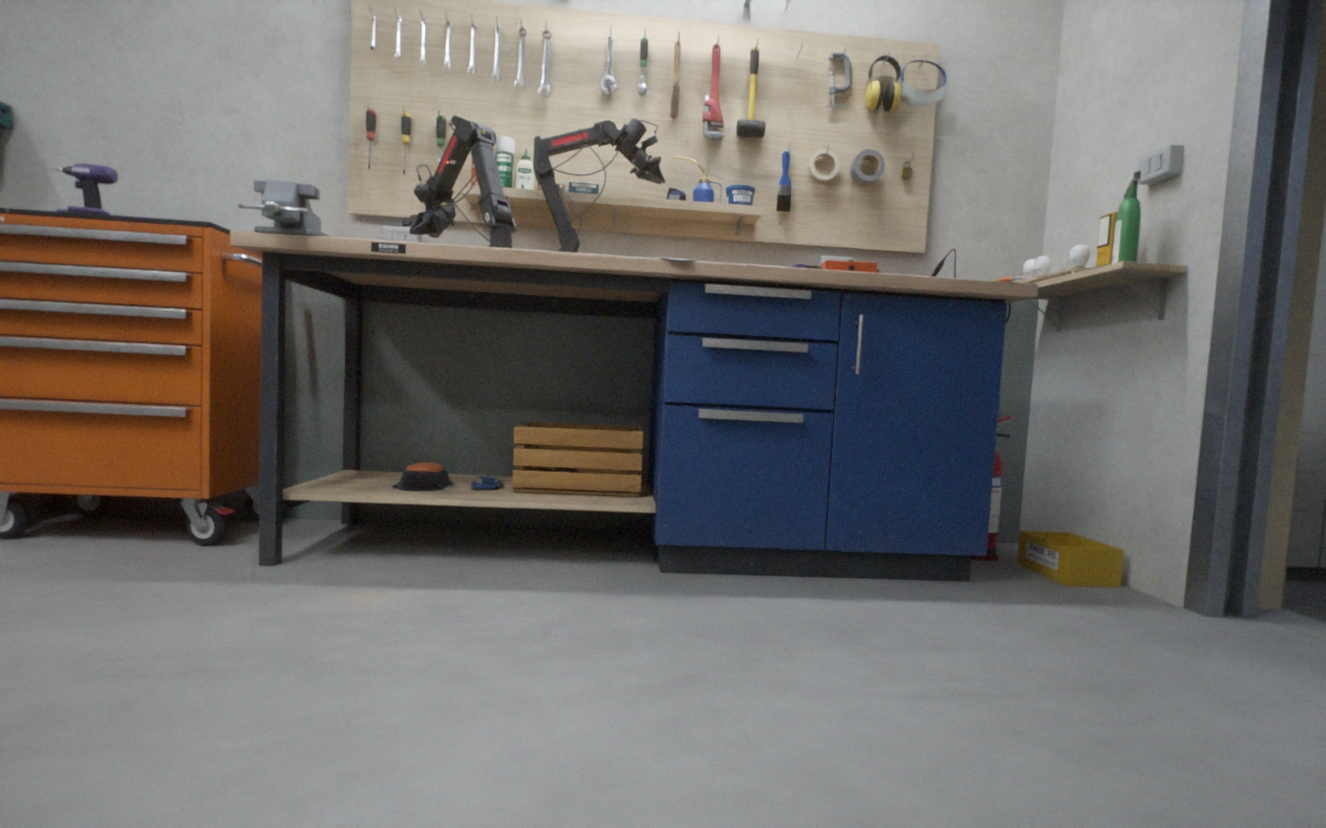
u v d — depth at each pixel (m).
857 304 1.973
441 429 2.533
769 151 2.524
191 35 2.375
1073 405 2.449
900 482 2.020
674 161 2.500
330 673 1.243
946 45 2.581
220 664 1.258
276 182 1.740
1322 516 2.320
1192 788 1.007
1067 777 1.019
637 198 2.365
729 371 1.957
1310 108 1.794
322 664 1.280
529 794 0.910
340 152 2.440
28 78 2.345
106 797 0.859
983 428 2.028
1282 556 1.959
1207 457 1.889
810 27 2.537
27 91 2.348
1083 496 2.376
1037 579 2.182
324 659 1.302
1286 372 1.921
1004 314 2.009
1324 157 1.885
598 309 2.498
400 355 2.503
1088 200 2.420
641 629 1.550
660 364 2.139
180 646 1.328
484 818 0.855
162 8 2.362
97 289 1.961
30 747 0.960
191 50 2.379
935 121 2.598
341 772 0.938
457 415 2.534
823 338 1.972
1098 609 1.888
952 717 1.195
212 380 2.014
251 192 2.426
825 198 2.552
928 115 2.560
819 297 1.963
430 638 1.434
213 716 1.070
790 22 2.531
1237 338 1.823
